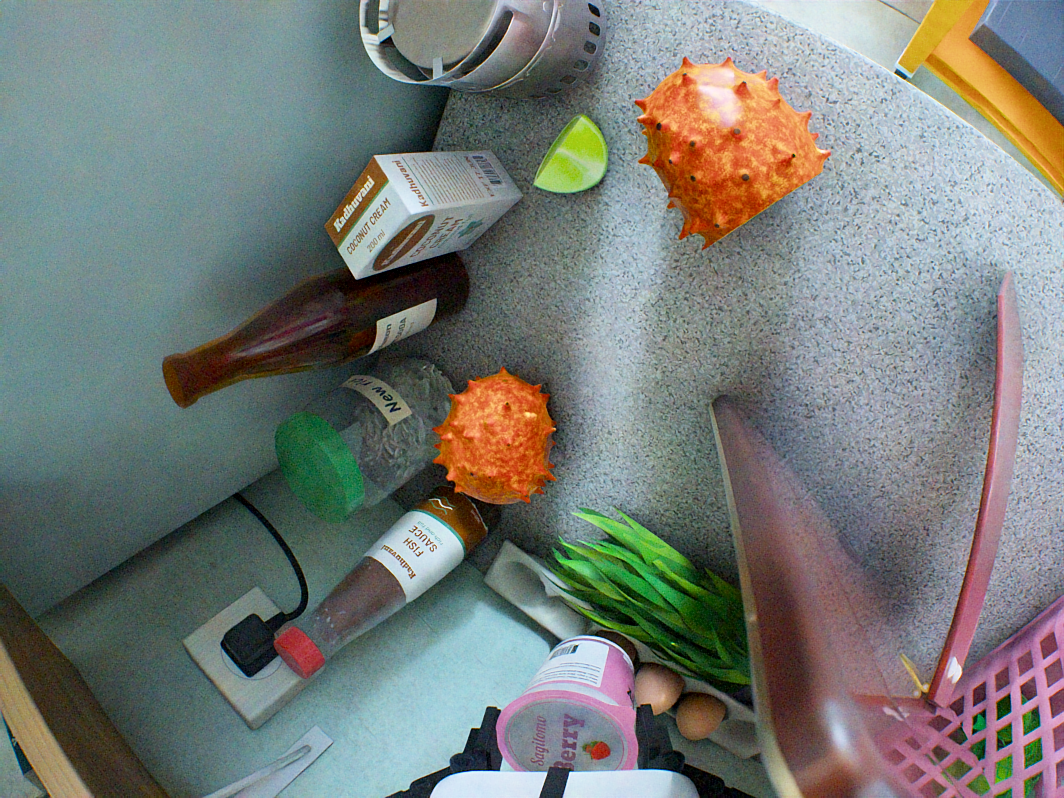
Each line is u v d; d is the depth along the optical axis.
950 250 0.205
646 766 0.192
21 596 0.230
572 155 0.273
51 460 0.225
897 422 0.252
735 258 0.271
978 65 0.471
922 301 0.223
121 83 0.159
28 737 0.106
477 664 0.426
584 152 0.272
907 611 0.281
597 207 0.302
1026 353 0.196
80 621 0.299
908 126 0.194
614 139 0.280
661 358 0.318
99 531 0.284
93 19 0.127
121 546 0.311
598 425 0.361
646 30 0.243
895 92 0.190
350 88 0.277
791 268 0.257
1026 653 0.212
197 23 0.171
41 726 0.113
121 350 0.242
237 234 0.275
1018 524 0.221
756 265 0.266
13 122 0.123
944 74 0.517
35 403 0.201
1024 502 0.216
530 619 0.481
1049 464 0.201
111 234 0.200
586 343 0.342
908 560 0.271
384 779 0.318
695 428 0.323
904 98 0.189
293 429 0.330
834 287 0.247
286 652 0.289
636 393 0.337
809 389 0.275
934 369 0.230
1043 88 0.390
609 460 0.368
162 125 0.191
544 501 0.416
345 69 0.264
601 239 0.309
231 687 0.301
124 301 0.229
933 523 0.255
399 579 0.352
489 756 0.198
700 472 0.333
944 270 0.210
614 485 0.374
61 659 0.231
